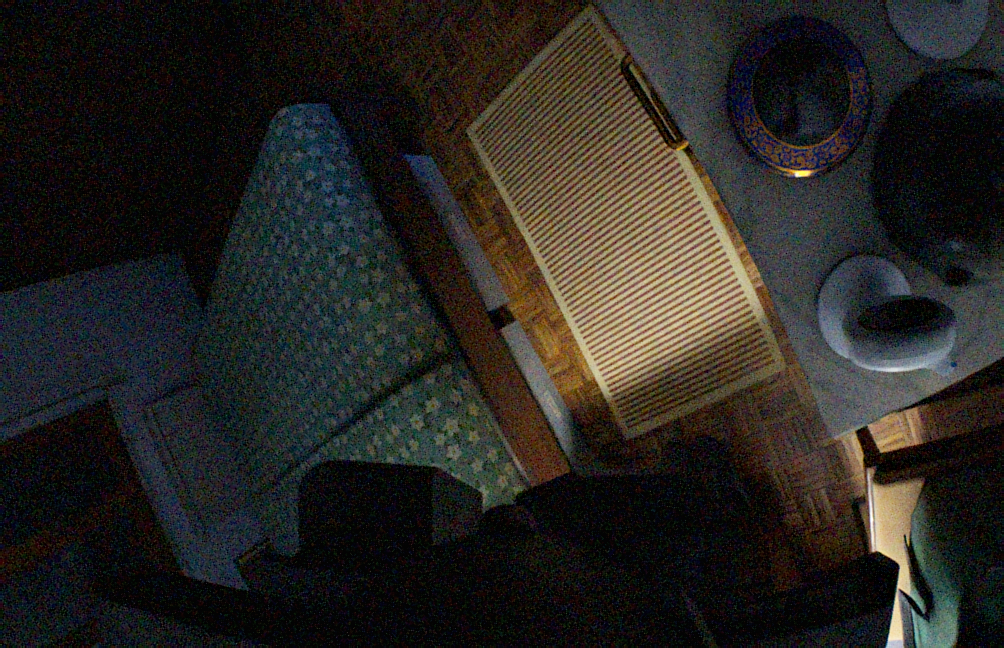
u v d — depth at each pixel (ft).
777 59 0.684
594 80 3.620
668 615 0.216
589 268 4.154
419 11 4.370
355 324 3.284
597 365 4.378
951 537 1.348
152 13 4.943
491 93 4.207
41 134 4.344
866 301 0.710
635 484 0.265
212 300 4.968
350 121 3.741
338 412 3.786
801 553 3.656
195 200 8.639
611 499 0.264
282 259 3.679
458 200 4.775
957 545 1.299
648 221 3.731
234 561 7.818
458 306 3.833
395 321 3.273
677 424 4.088
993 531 1.204
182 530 7.318
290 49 5.708
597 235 4.023
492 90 4.192
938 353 0.484
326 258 3.289
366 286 3.235
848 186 0.772
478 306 4.045
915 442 2.866
